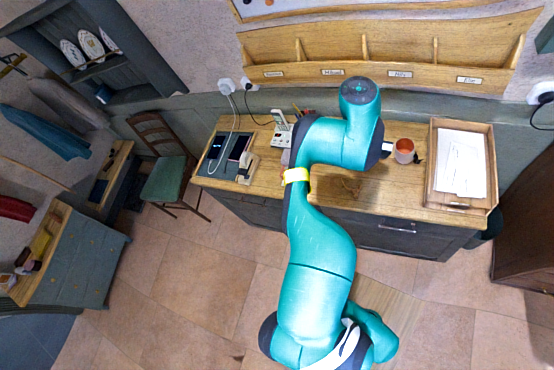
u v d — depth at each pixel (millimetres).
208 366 1692
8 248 1752
